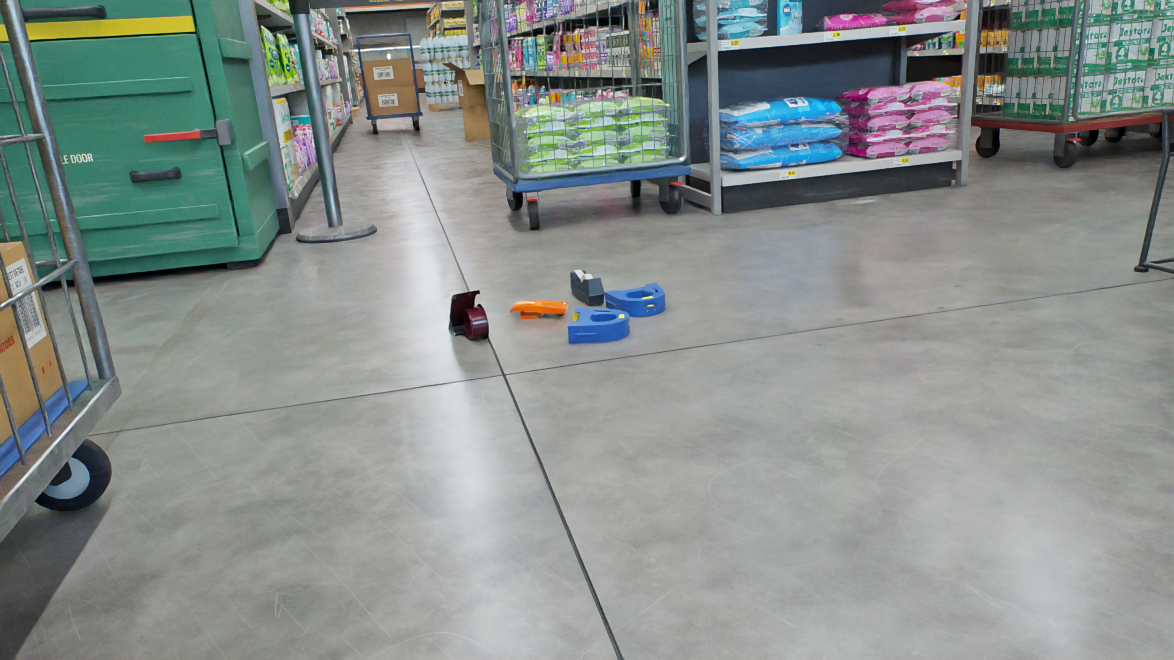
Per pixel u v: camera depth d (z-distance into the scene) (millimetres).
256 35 3555
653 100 3453
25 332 1277
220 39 2927
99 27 2797
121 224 2953
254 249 3116
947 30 3495
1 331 1206
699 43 3476
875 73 3955
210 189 2996
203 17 2881
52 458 1153
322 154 3536
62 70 2805
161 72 2867
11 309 1244
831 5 3823
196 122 2930
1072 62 3722
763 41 3341
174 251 3026
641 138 3382
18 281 1280
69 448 1211
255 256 3124
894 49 3943
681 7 3267
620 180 3429
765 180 3468
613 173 3464
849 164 3529
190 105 2912
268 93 3665
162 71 2866
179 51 2861
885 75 3968
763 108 3456
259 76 3596
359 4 3442
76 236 1354
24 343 1145
